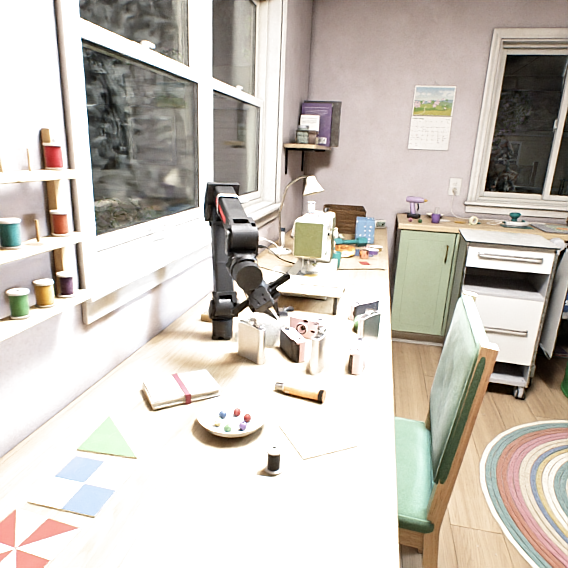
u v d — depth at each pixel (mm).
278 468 793
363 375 1160
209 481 756
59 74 855
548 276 2381
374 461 836
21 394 841
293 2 2676
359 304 1517
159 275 1311
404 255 3082
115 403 986
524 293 2481
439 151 3382
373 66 3315
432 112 3316
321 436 898
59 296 860
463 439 997
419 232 3021
